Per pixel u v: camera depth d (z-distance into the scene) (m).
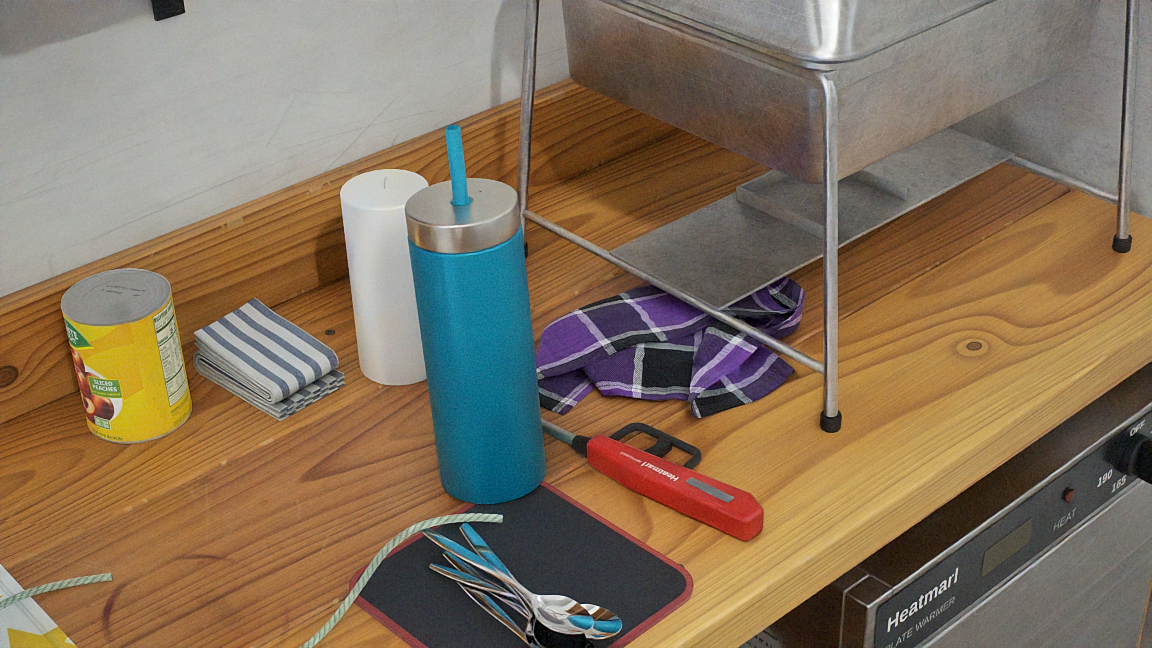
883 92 1.116
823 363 1.241
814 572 1.065
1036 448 1.317
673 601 1.015
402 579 1.040
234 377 1.219
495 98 1.436
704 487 1.082
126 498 1.124
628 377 1.211
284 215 1.302
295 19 1.264
